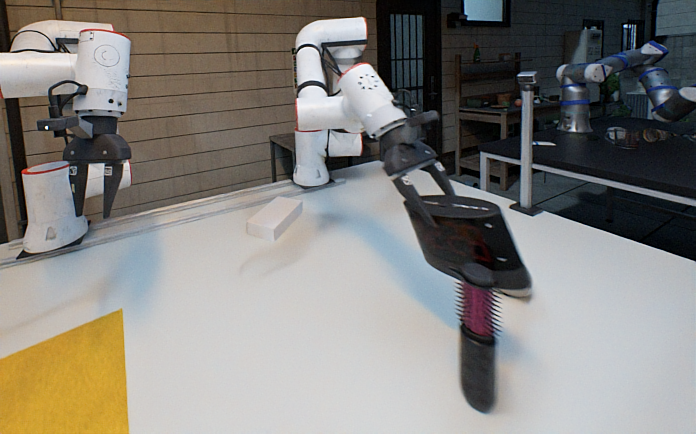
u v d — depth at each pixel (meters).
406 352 0.452
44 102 1.734
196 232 0.843
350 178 1.198
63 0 1.745
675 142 1.435
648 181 1.031
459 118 3.187
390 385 0.406
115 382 0.429
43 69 0.491
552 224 0.780
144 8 1.926
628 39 4.836
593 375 0.404
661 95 1.577
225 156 2.207
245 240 0.787
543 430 0.347
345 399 0.392
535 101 3.055
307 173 1.084
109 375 0.440
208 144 2.149
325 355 0.455
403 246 0.721
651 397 0.374
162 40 1.981
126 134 1.923
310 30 0.931
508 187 2.894
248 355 0.462
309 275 0.637
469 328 0.367
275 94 2.349
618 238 0.704
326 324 0.510
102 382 0.430
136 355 0.473
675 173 1.067
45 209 0.752
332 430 0.359
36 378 0.441
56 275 0.686
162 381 0.429
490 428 0.352
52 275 0.686
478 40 3.364
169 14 1.991
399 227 0.808
